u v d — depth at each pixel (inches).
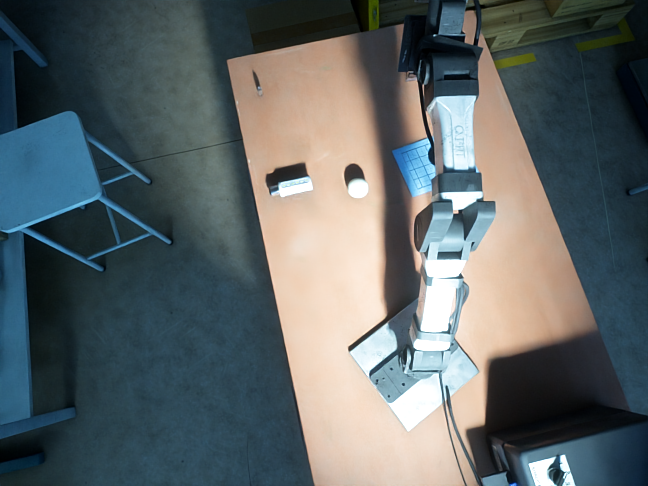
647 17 81.75
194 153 75.49
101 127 77.01
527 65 79.33
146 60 80.52
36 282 69.87
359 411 34.92
